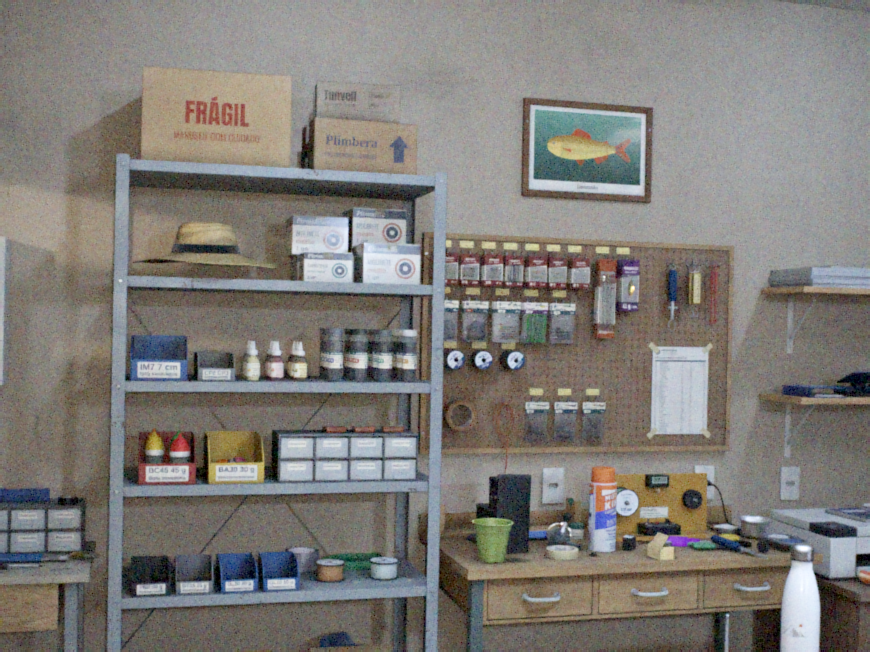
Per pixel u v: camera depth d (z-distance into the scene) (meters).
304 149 3.281
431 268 3.532
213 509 3.379
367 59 3.495
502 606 3.067
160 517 3.337
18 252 3.225
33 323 3.238
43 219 3.243
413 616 3.548
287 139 3.061
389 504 3.524
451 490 3.578
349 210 3.308
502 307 3.521
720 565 3.211
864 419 3.986
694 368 3.778
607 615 3.151
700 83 3.802
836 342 3.952
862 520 3.557
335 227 3.252
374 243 3.119
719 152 3.823
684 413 3.769
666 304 3.750
